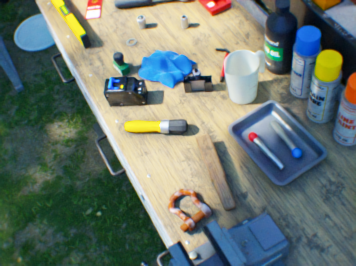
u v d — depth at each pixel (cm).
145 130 121.9
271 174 108.1
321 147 110.2
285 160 112.6
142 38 144.8
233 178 112.2
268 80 128.0
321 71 103.8
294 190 108.1
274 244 92.6
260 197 108.4
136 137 123.3
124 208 199.6
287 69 126.8
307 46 108.3
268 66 127.6
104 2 157.5
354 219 102.2
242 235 94.5
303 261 98.5
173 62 132.0
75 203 205.9
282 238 93.0
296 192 107.8
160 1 153.7
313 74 107.3
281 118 119.2
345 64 112.3
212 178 108.5
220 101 126.2
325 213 103.9
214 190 111.1
